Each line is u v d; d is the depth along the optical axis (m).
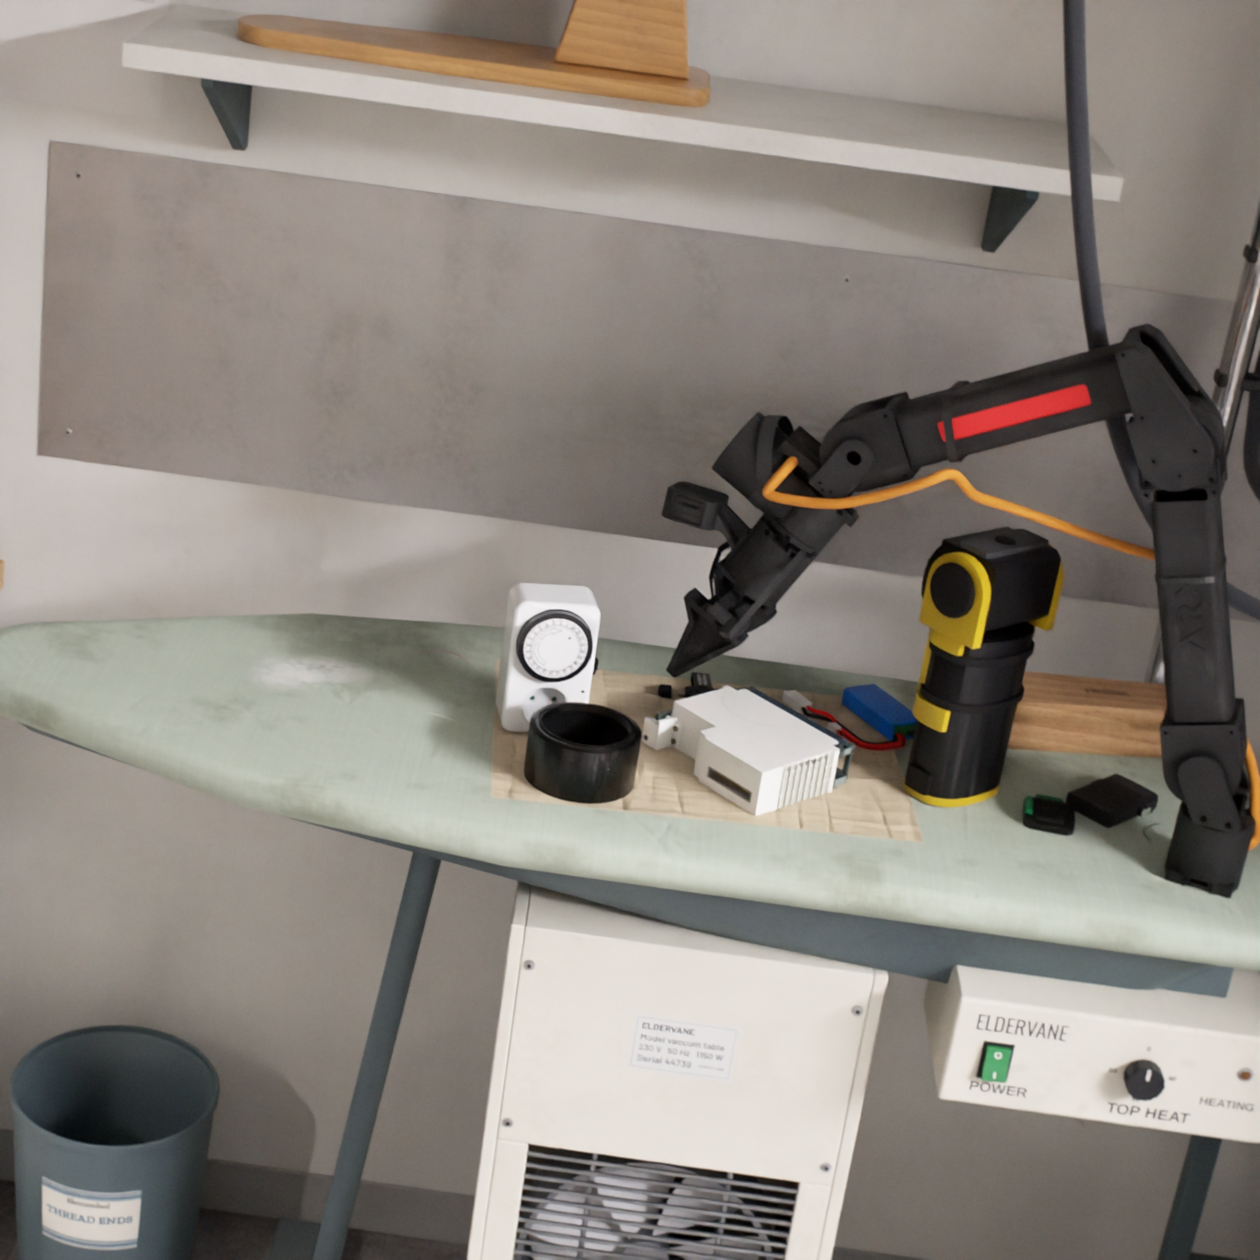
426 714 1.991
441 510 2.393
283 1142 2.700
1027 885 1.840
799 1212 2.016
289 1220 2.612
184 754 1.880
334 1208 2.209
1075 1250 2.688
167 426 2.374
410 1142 2.689
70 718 1.923
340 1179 2.195
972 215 2.244
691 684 2.110
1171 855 1.881
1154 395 1.739
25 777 2.540
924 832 1.902
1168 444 1.747
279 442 2.373
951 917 1.819
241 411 2.363
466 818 1.833
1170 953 1.821
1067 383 1.777
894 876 1.829
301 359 2.338
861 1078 1.961
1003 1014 1.866
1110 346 1.794
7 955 2.627
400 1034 2.634
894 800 1.947
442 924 2.577
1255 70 2.177
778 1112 1.979
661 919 1.941
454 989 2.608
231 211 2.285
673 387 2.325
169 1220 2.427
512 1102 1.992
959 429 1.821
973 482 2.343
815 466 1.878
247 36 2.062
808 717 2.078
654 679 2.113
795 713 1.992
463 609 2.433
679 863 1.818
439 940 2.585
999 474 2.338
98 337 2.342
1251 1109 1.885
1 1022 2.662
